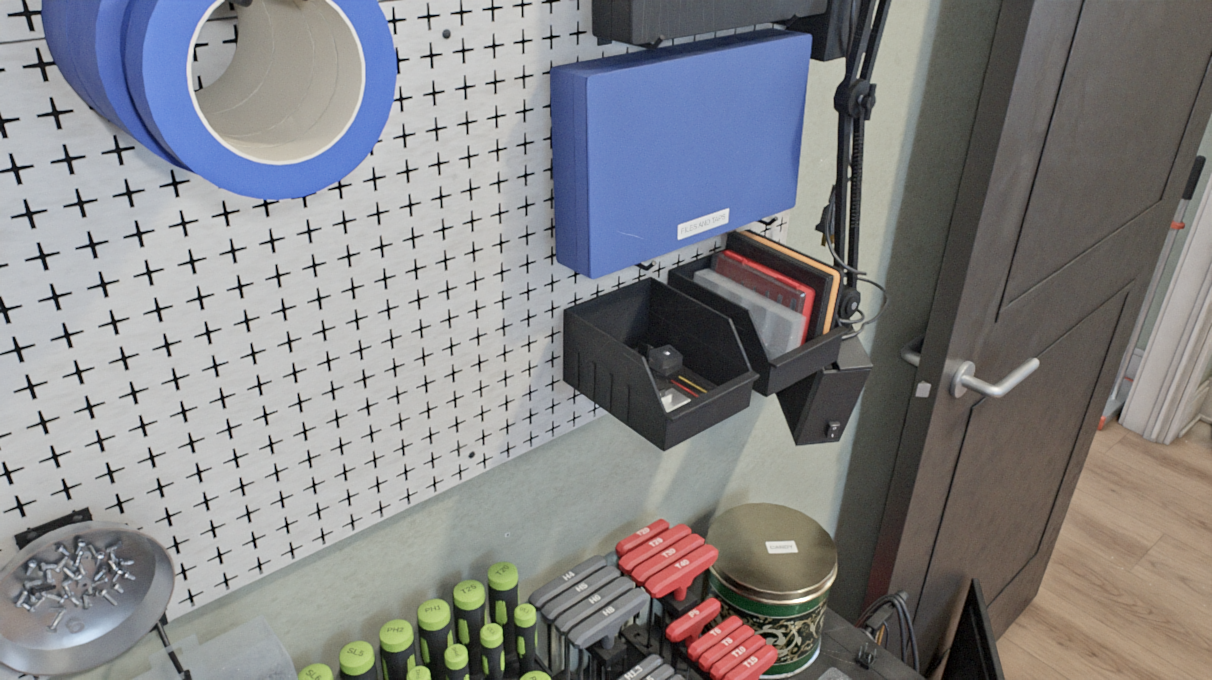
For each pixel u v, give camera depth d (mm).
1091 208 1354
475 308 756
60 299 520
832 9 798
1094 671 2049
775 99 792
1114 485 2627
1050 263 1317
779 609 1022
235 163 397
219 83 516
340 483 708
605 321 832
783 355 810
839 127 817
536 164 710
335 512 716
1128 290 1688
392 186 633
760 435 1154
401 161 630
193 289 569
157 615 610
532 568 950
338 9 401
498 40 643
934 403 1203
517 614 851
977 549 1653
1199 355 2651
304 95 458
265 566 692
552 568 974
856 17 825
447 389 743
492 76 652
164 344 592
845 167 837
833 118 985
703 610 986
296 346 634
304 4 428
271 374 629
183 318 572
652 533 1014
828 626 1153
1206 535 2452
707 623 1100
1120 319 1731
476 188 708
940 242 1271
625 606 918
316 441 677
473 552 878
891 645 1498
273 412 667
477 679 883
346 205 616
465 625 847
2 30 452
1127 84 1254
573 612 909
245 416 629
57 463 577
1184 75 1428
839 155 832
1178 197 1701
